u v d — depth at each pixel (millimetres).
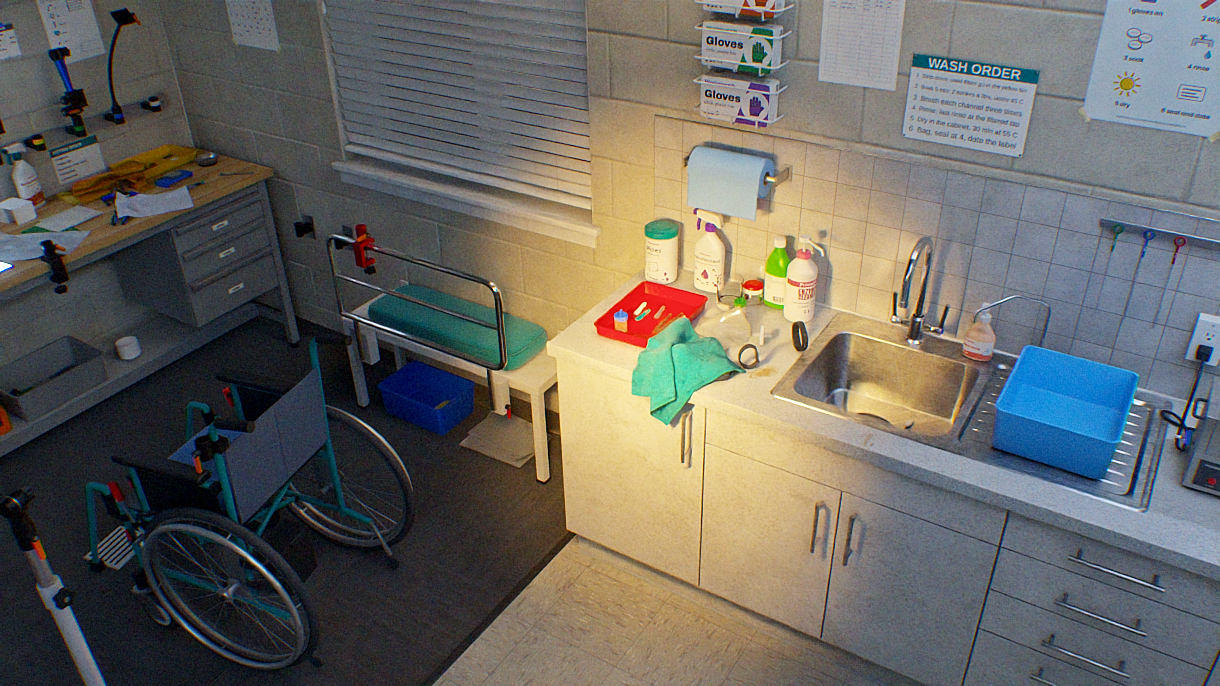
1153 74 2177
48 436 3967
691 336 2784
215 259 3999
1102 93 2254
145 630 3064
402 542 3389
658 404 2604
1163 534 2059
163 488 2729
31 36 3667
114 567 3104
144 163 4171
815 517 2521
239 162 4156
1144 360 2479
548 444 3850
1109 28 2183
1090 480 2223
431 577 3242
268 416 2703
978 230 2565
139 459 2687
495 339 3529
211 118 4228
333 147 3865
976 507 2286
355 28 3541
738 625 3034
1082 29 2216
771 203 2875
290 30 3688
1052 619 2312
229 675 2907
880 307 2835
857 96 2587
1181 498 2155
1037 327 2598
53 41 3742
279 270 4305
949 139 2500
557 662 2927
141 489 2776
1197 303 2343
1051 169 2398
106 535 3448
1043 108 2343
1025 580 2304
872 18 2469
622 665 2912
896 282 2769
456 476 3692
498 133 3385
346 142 3852
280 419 2762
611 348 2756
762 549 2746
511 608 3117
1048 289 2534
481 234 3633
